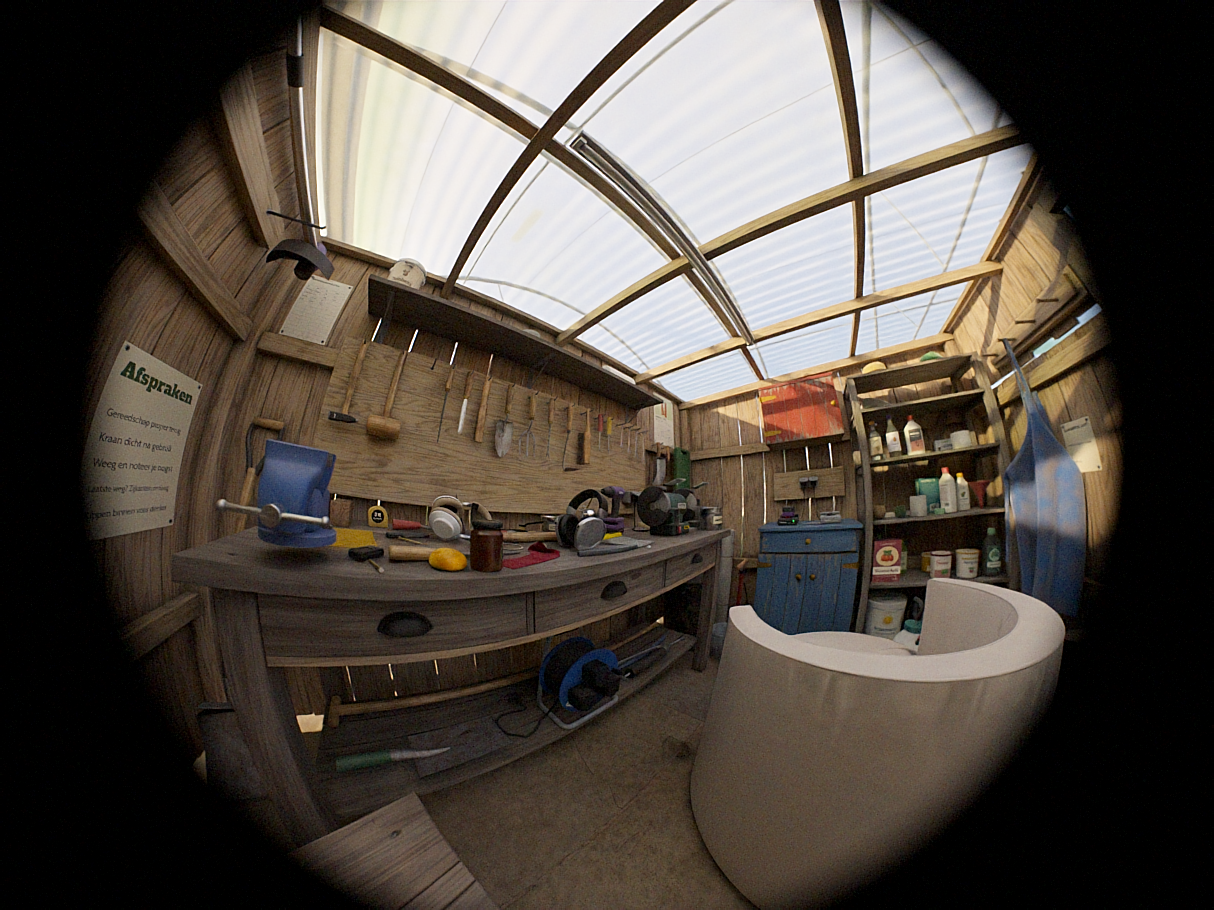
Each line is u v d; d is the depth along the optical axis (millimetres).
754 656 334
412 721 396
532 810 272
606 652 727
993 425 396
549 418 1186
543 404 1236
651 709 776
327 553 277
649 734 618
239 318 268
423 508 838
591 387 1498
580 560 607
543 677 658
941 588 278
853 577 843
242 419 355
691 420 2306
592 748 550
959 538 583
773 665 282
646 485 1832
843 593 857
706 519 1242
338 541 351
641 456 1728
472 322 879
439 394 884
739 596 1428
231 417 313
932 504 697
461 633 366
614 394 1587
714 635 1185
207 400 233
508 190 515
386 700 416
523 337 1006
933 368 695
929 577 582
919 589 702
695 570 1010
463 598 356
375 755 213
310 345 519
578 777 412
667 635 1232
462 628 371
